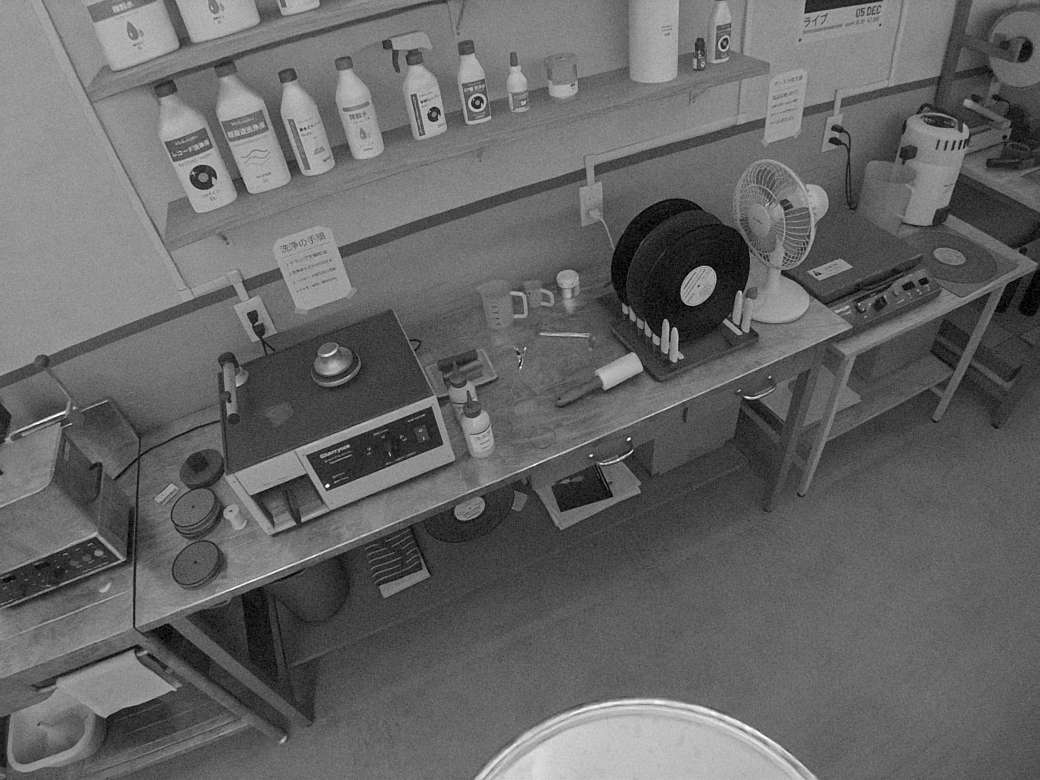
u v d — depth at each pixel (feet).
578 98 4.315
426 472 4.348
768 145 5.848
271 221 4.440
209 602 3.839
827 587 6.120
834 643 5.695
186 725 5.252
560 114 4.122
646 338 4.888
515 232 5.368
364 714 5.831
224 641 4.525
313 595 5.685
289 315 4.993
